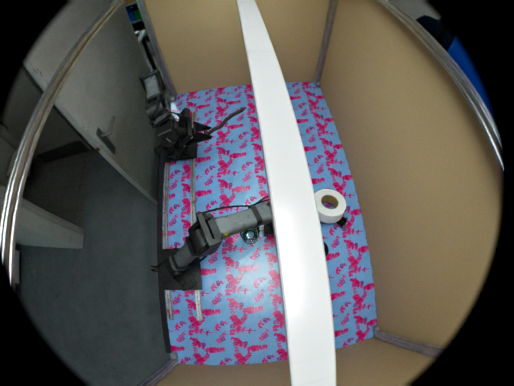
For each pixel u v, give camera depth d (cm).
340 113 112.2
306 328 13.9
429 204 52.4
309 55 116.6
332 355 12.8
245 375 64.2
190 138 81.0
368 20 62.2
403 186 66.2
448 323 35.8
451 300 37.5
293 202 17.8
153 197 166.3
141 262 174.9
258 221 65.6
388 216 77.3
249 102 130.5
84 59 76.4
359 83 85.2
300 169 18.9
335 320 82.8
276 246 17.1
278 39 105.9
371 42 66.3
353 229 98.9
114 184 205.2
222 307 88.0
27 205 110.4
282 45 109.8
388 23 51.7
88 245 180.4
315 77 132.1
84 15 66.2
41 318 142.5
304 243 16.5
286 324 14.3
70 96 70.6
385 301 75.7
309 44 109.0
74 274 168.0
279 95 22.3
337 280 90.2
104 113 101.2
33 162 227.2
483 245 29.1
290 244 16.5
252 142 119.1
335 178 109.4
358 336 78.3
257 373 65.4
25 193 207.2
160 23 87.0
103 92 98.6
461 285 34.8
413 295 57.0
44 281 161.8
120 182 205.8
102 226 188.1
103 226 188.1
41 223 125.7
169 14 83.3
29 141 26.2
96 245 180.5
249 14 30.7
